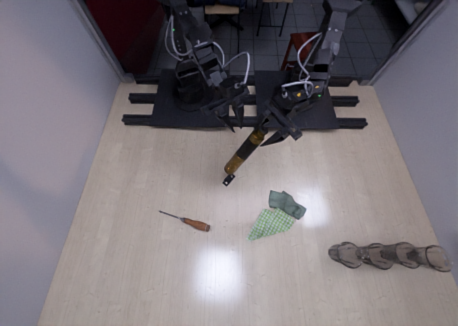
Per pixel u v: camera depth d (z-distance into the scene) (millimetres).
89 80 815
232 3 1909
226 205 758
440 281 645
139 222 733
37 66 589
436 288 637
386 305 618
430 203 726
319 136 890
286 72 1004
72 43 721
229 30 2510
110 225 729
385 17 2608
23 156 553
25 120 557
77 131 754
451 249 656
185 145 875
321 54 484
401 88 855
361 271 659
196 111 899
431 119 728
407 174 808
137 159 847
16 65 530
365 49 2333
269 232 693
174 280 651
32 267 586
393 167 822
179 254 685
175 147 871
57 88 661
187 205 759
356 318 604
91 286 646
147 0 1675
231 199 768
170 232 717
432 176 721
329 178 803
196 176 811
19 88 539
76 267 670
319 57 485
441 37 700
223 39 2433
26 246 567
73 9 717
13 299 534
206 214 744
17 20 530
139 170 824
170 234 714
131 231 719
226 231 717
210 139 888
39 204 604
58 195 673
